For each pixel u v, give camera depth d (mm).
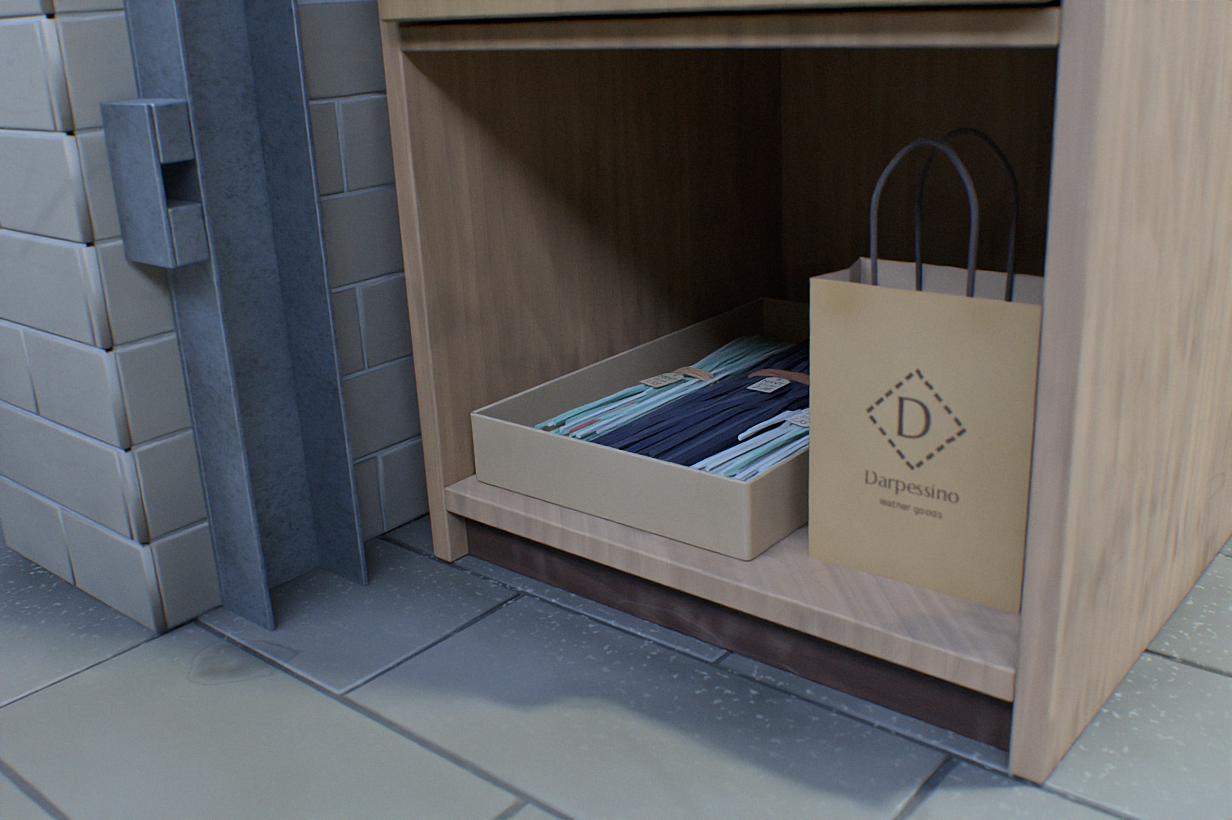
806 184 1060
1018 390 587
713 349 1025
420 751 631
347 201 813
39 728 664
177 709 678
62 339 734
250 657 730
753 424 822
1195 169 595
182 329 725
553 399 874
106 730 660
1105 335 529
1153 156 539
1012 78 915
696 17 585
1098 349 525
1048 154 913
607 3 597
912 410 626
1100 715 630
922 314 607
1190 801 560
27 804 599
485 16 654
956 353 602
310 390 789
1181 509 694
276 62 716
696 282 1004
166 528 751
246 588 763
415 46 718
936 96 959
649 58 908
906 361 620
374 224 834
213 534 773
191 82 705
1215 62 591
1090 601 584
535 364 871
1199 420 690
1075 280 499
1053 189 494
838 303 636
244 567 757
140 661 731
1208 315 665
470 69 774
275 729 655
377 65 812
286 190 745
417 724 654
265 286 770
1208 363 683
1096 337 520
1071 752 602
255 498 792
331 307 751
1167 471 654
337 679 702
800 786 588
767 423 824
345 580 823
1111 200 504
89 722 668
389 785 604
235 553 760
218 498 754
